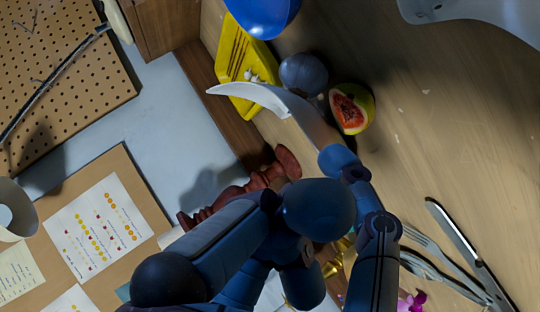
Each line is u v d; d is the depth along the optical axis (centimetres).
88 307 41.9
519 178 13.8
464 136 16.4
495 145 14.5
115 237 45.9
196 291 5.5
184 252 6.1
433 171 20.9
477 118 14.8
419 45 15.8
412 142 21.4
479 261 20.5
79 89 46.0
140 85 52.0
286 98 20.9
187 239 6.6
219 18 40.8
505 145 13.8
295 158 47.1
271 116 46.0
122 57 51.5
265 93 27.2
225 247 6.9
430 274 28.4
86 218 44.6
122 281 45.1
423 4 13.5
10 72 41.2
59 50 45.3
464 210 19.6
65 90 45.1
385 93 21.1
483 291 20.5
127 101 50.4
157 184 50.8
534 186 12.9
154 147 51.5
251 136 56.0
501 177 15.1
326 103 29.6
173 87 54.1
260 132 56.3
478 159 16.2
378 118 23.6
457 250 22.7
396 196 27.6
